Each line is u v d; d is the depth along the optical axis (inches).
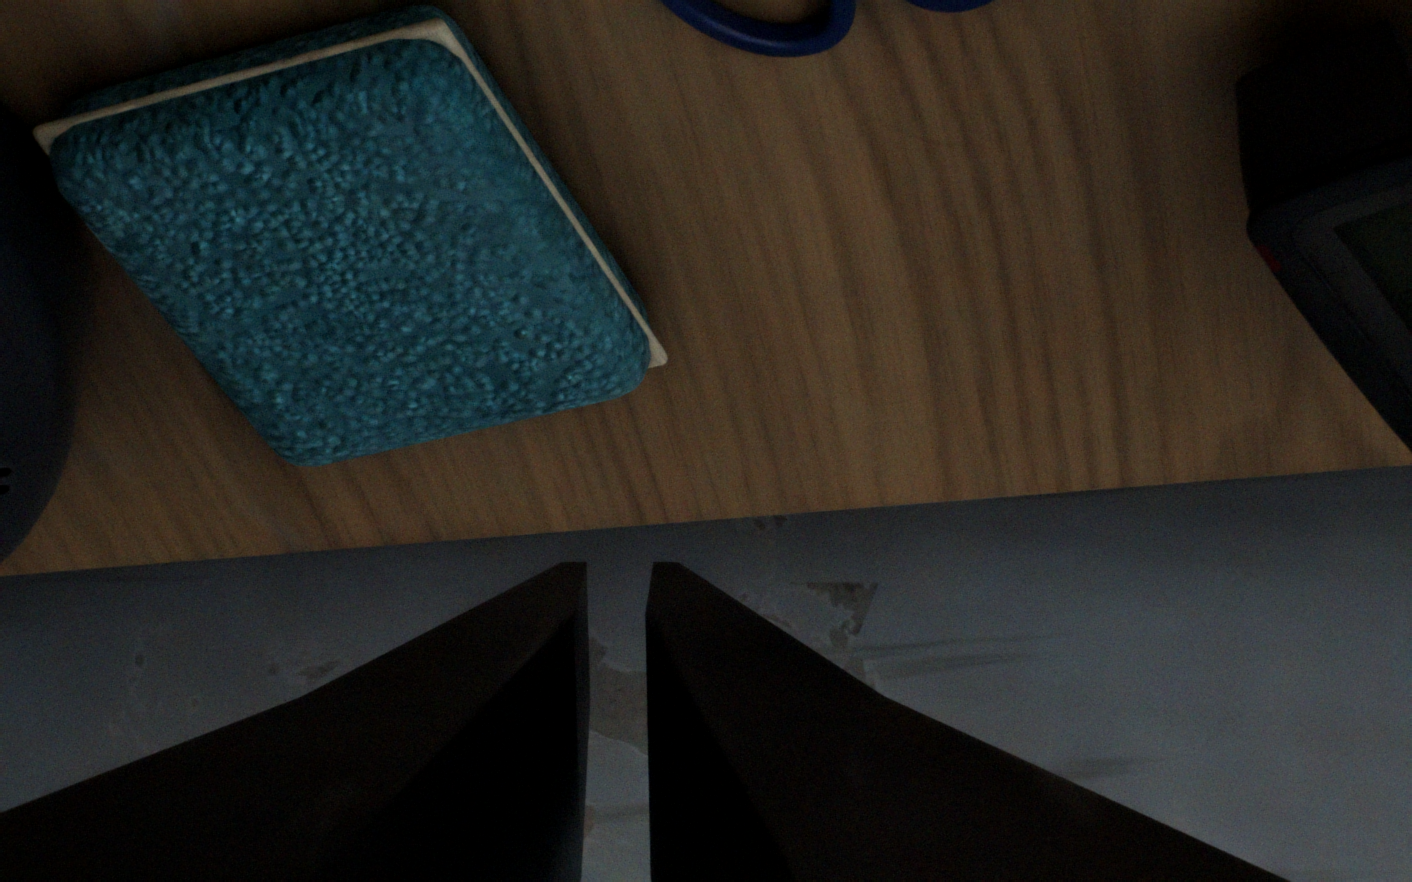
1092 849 6.34
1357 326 17.41
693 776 7.60
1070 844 6.37
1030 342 19.57
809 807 6.62
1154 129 18.20
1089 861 6.26
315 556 22.89
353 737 7.17
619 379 18.99
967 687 21.42
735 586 22.16
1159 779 20.82
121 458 20.71
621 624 22.15
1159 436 20.18
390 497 20.91
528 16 17.74
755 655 7.90
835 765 6.93
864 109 18.17
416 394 19.11
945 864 6.24
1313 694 20.96
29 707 22.61
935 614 21.77
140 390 20.21
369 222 18.03
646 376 19.93
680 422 20.25
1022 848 6.34
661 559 22.38
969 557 21.97
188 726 22.30
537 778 8.06
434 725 7.26
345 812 6.60
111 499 21.03
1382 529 21.54
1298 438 20.14
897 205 18.73
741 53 17.89
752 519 22.43
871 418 20.15
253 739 7.15
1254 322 19.36
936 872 6.19
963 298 19.30
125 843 6.40
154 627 22.79
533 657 7.91
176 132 17.71
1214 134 18.22
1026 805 6.63
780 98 18.13
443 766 7.10
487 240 18.10
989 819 6.54
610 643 22.08
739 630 8.15
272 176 17.79
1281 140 16.88
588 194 18.76
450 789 7.18
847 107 18.17
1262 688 21.05
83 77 18.21
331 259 18.27
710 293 19.35
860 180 18.59
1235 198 18.59
